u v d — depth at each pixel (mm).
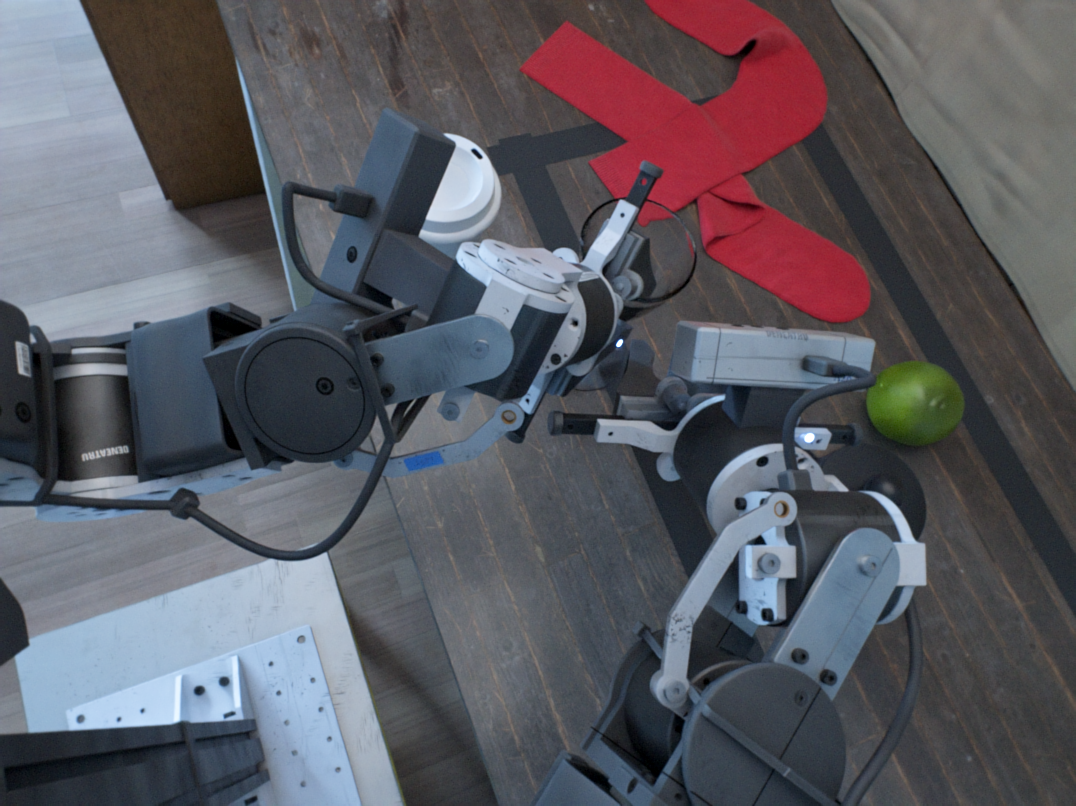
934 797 597
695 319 711
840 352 370
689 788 277
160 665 821
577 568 617
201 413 364
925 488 687
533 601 603
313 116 726
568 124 766
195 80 1254
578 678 589
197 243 1509
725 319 716
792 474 341
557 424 406
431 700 1290
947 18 759
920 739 611
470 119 751
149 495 393
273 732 806
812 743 289
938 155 813
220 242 1517
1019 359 749
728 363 359
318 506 1371
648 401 426
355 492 1389
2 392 296
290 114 723
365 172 382
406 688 1291
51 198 1496
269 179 1056
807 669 295
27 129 1539
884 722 611
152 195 1530
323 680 830
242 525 1341
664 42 822
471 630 589
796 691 289
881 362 725
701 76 813
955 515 682
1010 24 699
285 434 356
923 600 651
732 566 367
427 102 750
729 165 762
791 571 313
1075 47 660
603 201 741
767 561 305
